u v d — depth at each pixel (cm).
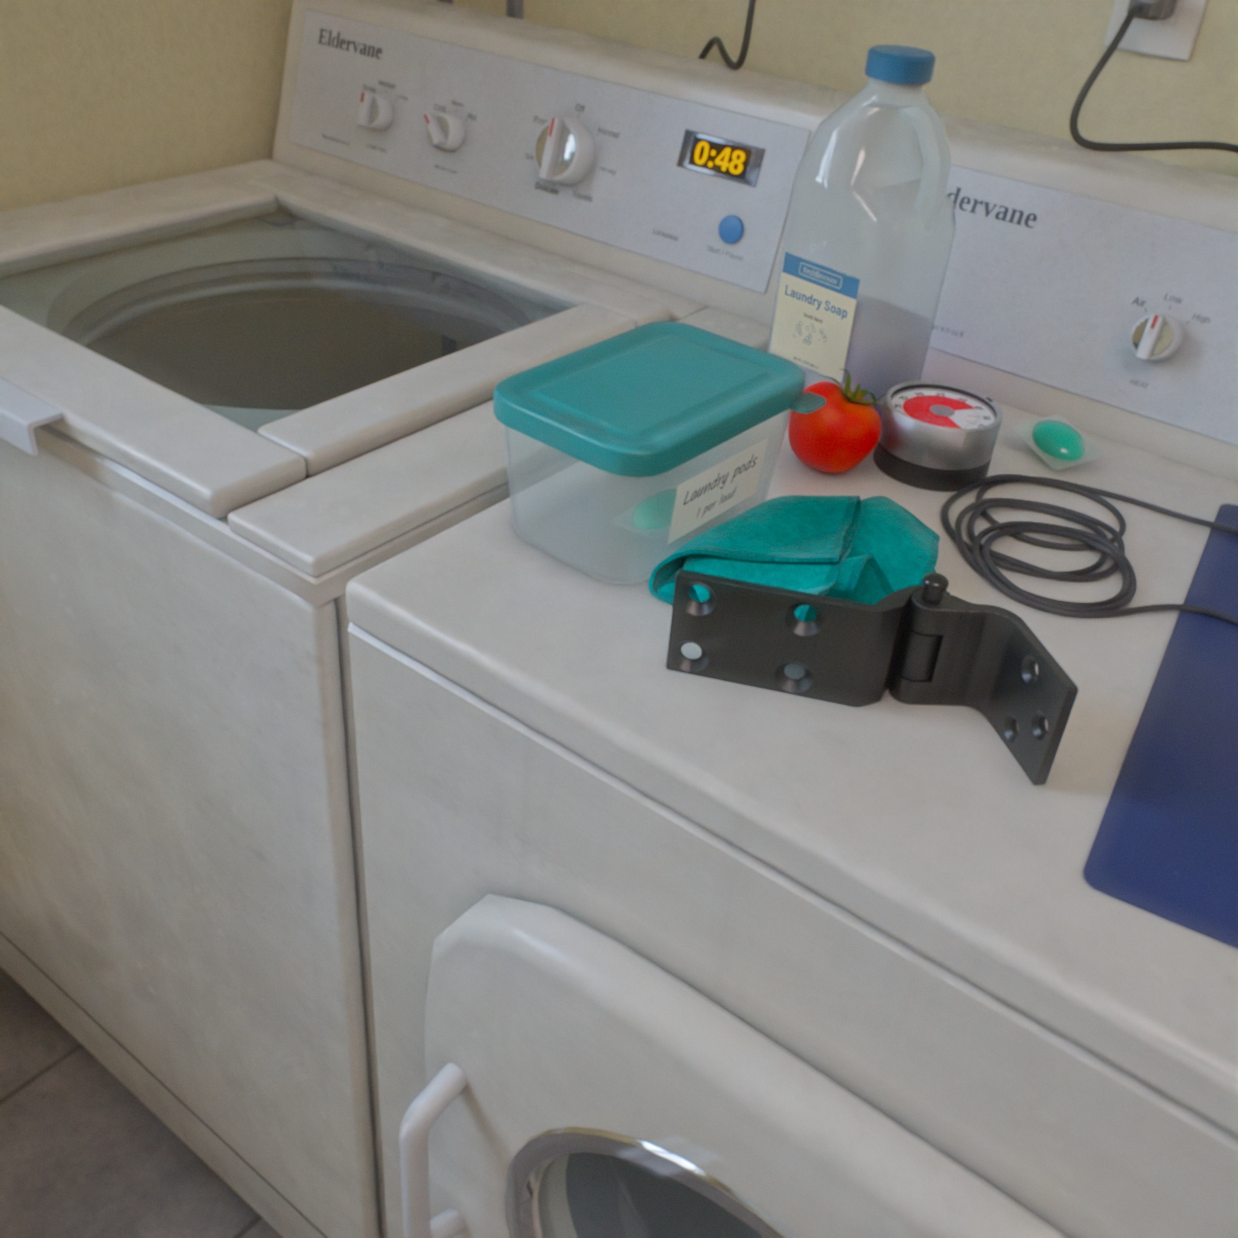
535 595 70.8
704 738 61.4
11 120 120.2
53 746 110.8
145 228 115.6
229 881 98.9
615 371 74.1
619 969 66.2
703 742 61.1
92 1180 135.3
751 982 63.1
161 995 120.8
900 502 83.0
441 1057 79.5
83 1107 142.3
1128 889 54.5
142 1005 125.7
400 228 118.9
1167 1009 49.5
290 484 80.0
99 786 107.9
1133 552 79.7
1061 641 70.7
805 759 60.6
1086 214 91.9
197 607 83.2
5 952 149.8
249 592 78.1
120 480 82.5
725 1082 61.8
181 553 81.4
